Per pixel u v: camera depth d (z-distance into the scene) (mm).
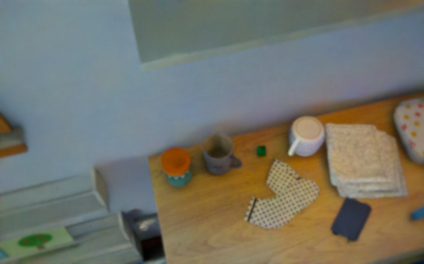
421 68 1157
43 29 728
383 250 977
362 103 1236
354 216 1013
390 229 1004
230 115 1108
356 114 1195
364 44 999
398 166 1088
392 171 1063
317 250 982
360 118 1186
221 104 1055
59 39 755
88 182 1188
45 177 1130
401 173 1077
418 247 978
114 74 866
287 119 1202
